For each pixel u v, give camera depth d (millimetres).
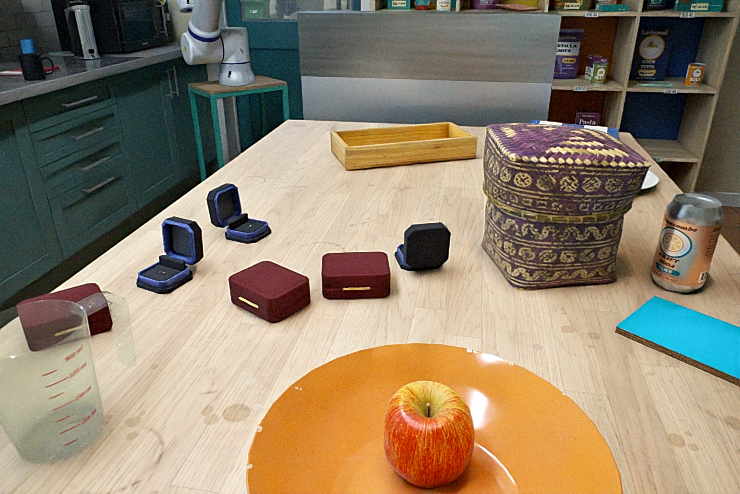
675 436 515
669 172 3417
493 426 496
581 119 3202
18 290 2271
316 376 504
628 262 825
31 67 2280
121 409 552
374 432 503
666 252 734
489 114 1696
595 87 2936
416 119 1750
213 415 543
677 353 614
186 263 798
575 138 722
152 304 728
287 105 3177
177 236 806
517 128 767
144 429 527
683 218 704
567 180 677
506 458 474
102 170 2730
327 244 887
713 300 728
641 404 553
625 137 1455
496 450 483
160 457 496
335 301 732
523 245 733
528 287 752
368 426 504
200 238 785
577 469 429
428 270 807
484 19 1589
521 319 691
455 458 431
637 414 541
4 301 2287
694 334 645
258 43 3788
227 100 3878
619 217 730
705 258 716
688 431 520
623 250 861
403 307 718
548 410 476
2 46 2826
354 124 1600
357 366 524
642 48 3030
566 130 760
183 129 3474
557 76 3161
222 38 2915
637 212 998
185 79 3453
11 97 2116
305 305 716
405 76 1702
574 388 575
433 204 1039
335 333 666
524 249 735
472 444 444
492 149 756
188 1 2905
